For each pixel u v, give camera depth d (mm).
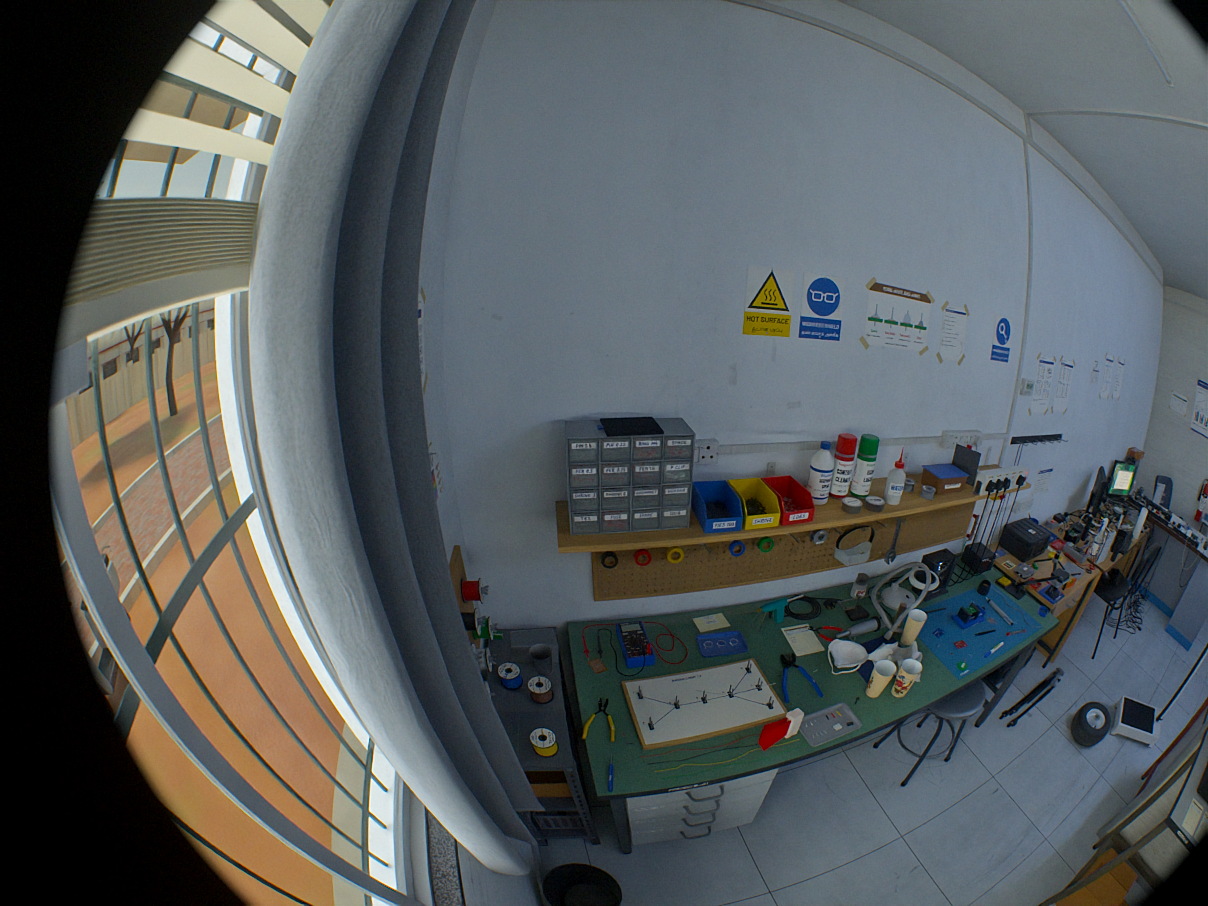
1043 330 1715
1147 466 3233
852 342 1425
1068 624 1826
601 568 1426
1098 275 1782
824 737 1042
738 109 1075
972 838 996
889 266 1372
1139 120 634
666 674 1282
